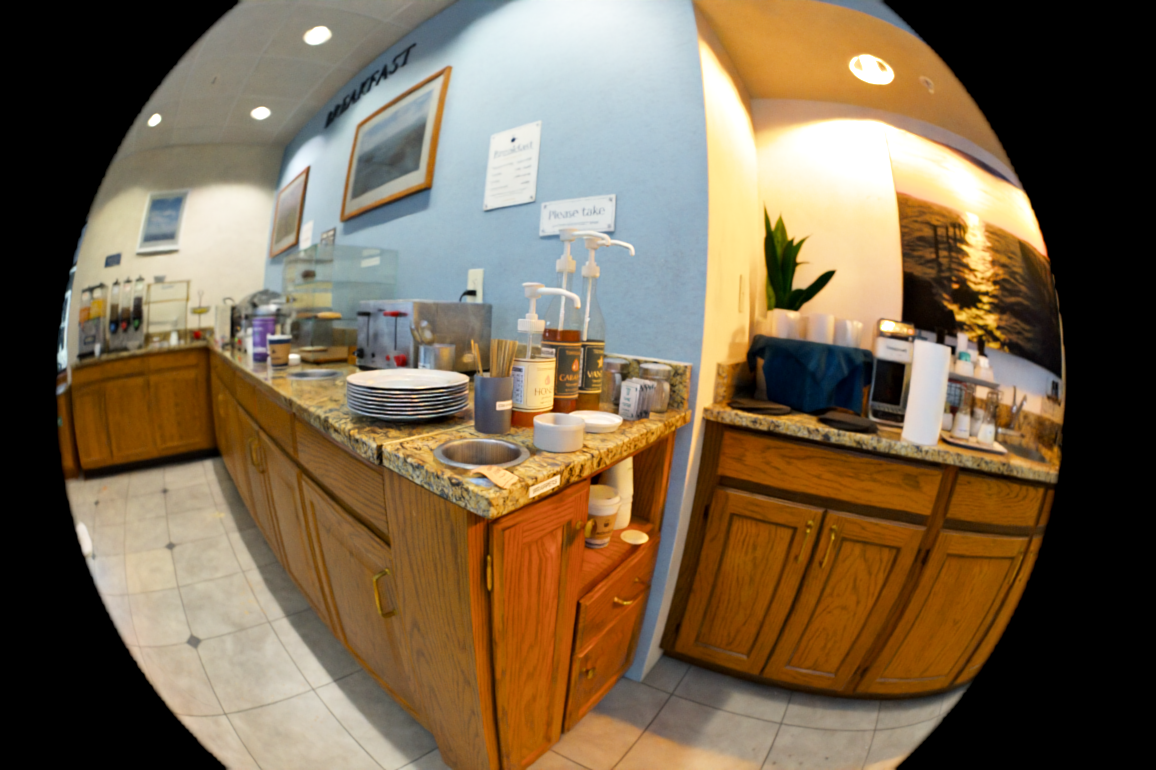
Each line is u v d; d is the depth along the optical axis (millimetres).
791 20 666
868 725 612
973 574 518
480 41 1213
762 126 1295
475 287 1306
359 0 1058
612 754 787
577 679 739
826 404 910
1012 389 760
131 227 1579
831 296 1267
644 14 828
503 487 442
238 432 1452
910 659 611
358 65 1754
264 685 755
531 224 1156
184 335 2387
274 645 961
